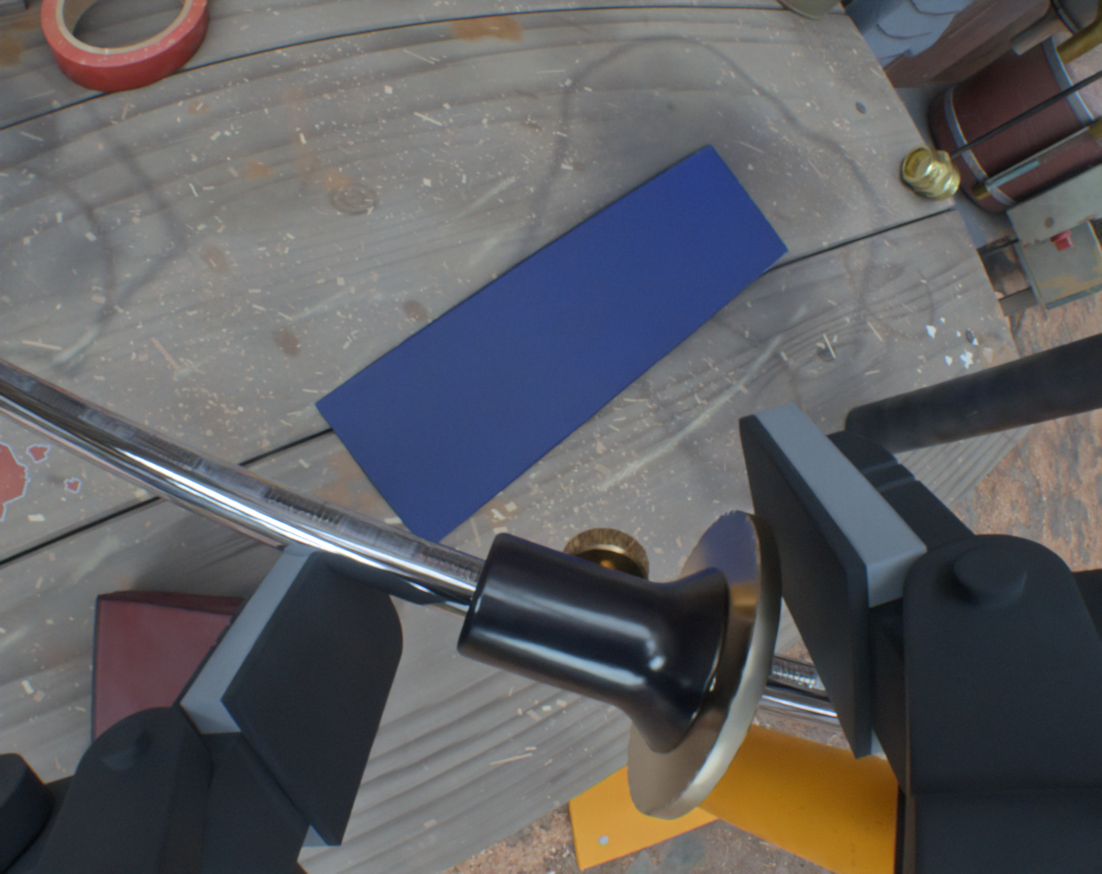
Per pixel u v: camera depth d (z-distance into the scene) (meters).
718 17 0.396
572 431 0.289
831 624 0.053
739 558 0.073
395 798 0.237
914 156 0.426
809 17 0.435
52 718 0.196
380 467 0.261
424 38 0.310
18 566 0.203
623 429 0.304
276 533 0.076
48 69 0.237
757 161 0.375
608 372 0.299
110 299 0.235
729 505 0.317
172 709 0.051
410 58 0.304
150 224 0.245
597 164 0.330
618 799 1.084
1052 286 1.233
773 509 0.070
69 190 0.234
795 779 0.740
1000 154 0.911
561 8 0.349
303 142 0.276
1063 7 0.512
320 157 0.278
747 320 0.345
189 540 0.230
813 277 0.371
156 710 0.051
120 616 0.173
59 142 0.235
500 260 0.299
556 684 0.074
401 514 0.260
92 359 0.228
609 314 0.304
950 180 0.410
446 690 0.253
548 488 0.286
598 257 0.307
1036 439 1.799
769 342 0.347
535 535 0.280
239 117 0.268
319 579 0.074
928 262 0.422
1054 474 1.815
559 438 0.286
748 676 0.059
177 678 0.175
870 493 0.053
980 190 0.960
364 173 0.284
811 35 0.433
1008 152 0.897
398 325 0.276
